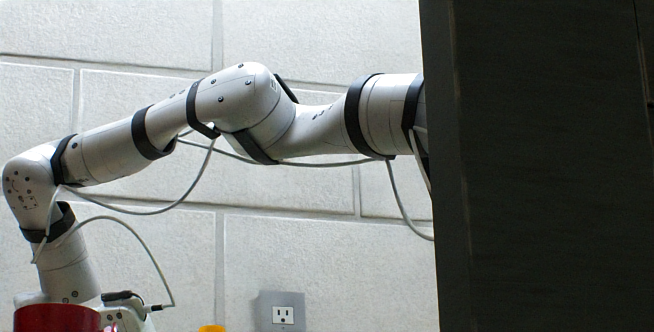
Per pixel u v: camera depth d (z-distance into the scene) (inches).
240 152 73.40
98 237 91.18
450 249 32.47
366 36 101.86
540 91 33.70
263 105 71.52
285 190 95.86
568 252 32.37
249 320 91.93
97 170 75.46
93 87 94.77
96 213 91.72
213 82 72.78
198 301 91.49
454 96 33.05
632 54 34.93
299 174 96.56
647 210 33.43
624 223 33.11
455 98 32.99
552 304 31.77
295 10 101.05
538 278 31.90
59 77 94.40
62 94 94.03
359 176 97.77
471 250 31.63
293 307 91.23
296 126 72.79
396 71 101.50
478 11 33.97
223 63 98.02
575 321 31.79
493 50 33.70
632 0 35.55
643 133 34.19
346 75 100.29
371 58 101.32
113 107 94.64
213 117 71.86
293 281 93.71
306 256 94.59
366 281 95.10
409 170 98.92
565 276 32.13
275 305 90.91
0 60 93.72
